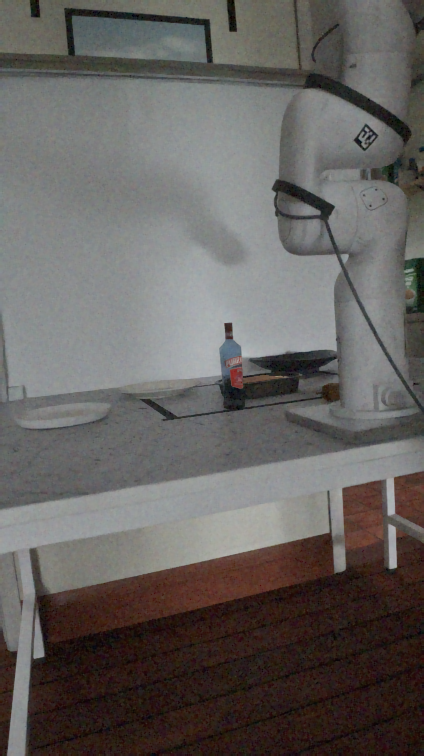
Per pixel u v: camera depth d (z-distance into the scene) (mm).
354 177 1603
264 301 1548
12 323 1344
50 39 1372
